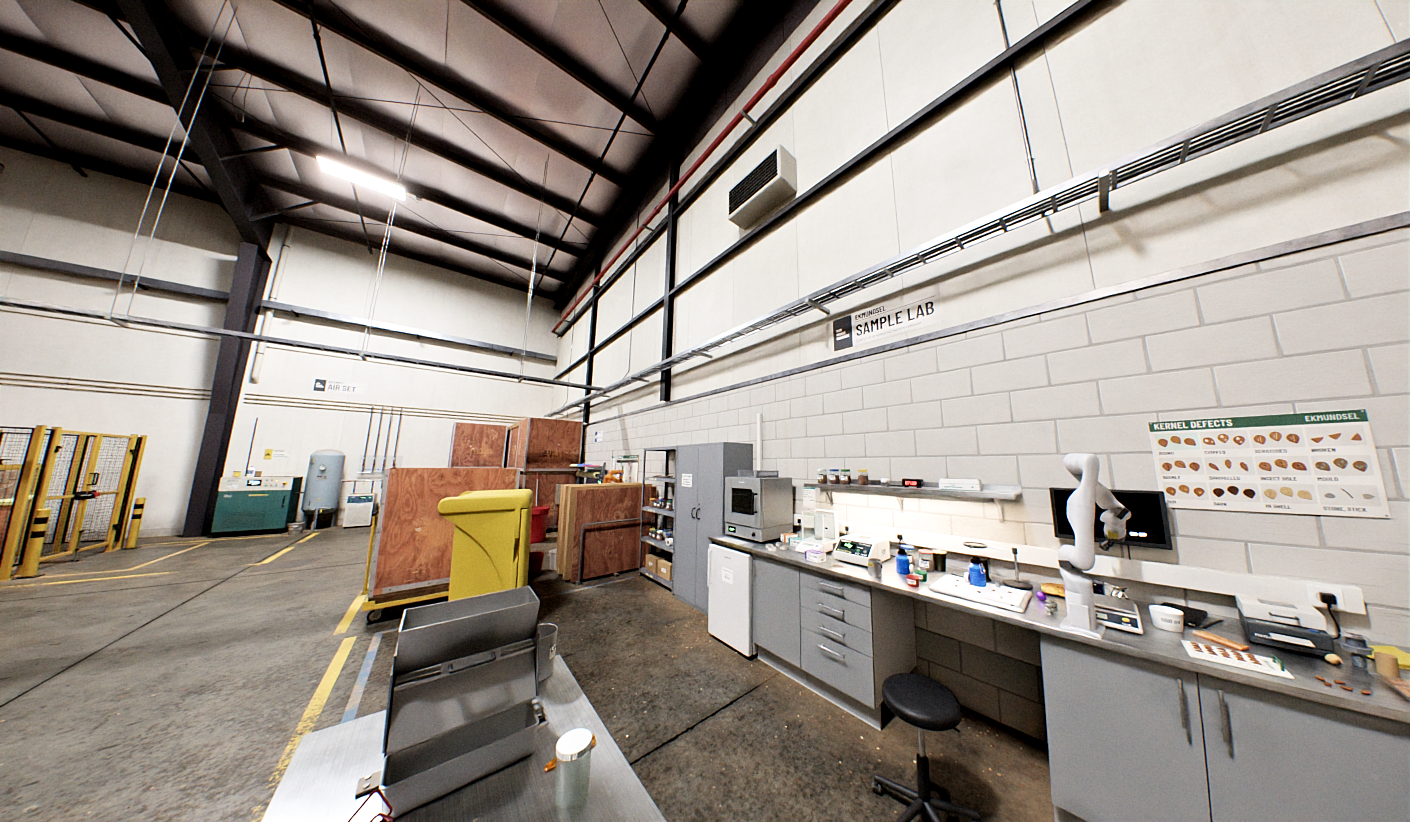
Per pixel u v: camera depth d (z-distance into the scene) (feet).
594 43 16.322
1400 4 3.858
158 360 20.991
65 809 4.128
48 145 18.112
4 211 17.316
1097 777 4.097
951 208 8.204
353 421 27.230
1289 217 4.550
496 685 3.118
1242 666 3.431
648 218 20.613
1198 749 3.543
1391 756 2.687
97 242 19.610
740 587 9.186
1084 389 6.126
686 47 16.827
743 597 9.060
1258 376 4.674
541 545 20.942
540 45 16.340
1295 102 4.129
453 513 9.500
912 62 9.323
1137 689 3.953
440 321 31.850
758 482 9.848
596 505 15.252
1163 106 5.603
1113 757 4.021
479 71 17.168
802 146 12.316
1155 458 5.366
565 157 22.419
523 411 35.905
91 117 17.051
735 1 15.034
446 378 31.746
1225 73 5.073
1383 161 3.971
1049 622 4.680
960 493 6.753
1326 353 4.250
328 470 24.577
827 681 7.102
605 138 21.279
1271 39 4.719
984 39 7.932
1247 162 4.872
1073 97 6.572
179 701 6.454
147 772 4.850
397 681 2.740
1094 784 4.107
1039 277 6.782
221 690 6.890
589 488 15.498
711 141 17.365
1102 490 4.735
